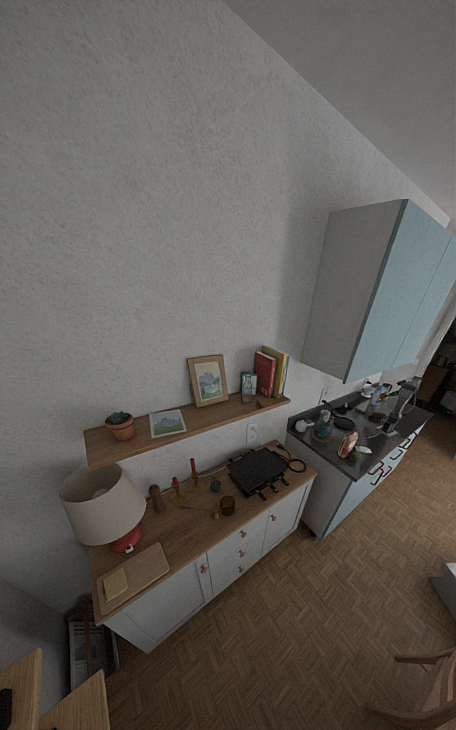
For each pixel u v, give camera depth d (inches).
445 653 39.05
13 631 31.74
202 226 26.69
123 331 27.02
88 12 15.87
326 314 43.12
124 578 30.72
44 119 16.87
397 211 29.78
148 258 25.00
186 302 29.90
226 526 39.47
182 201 24.36
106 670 43.27
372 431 67.15
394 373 129.94
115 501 27.11
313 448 57.78
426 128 31.12
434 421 151.82
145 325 28.19
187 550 35.43
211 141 23.39
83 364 26.16
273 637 51.52
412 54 21.90
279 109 25.66
